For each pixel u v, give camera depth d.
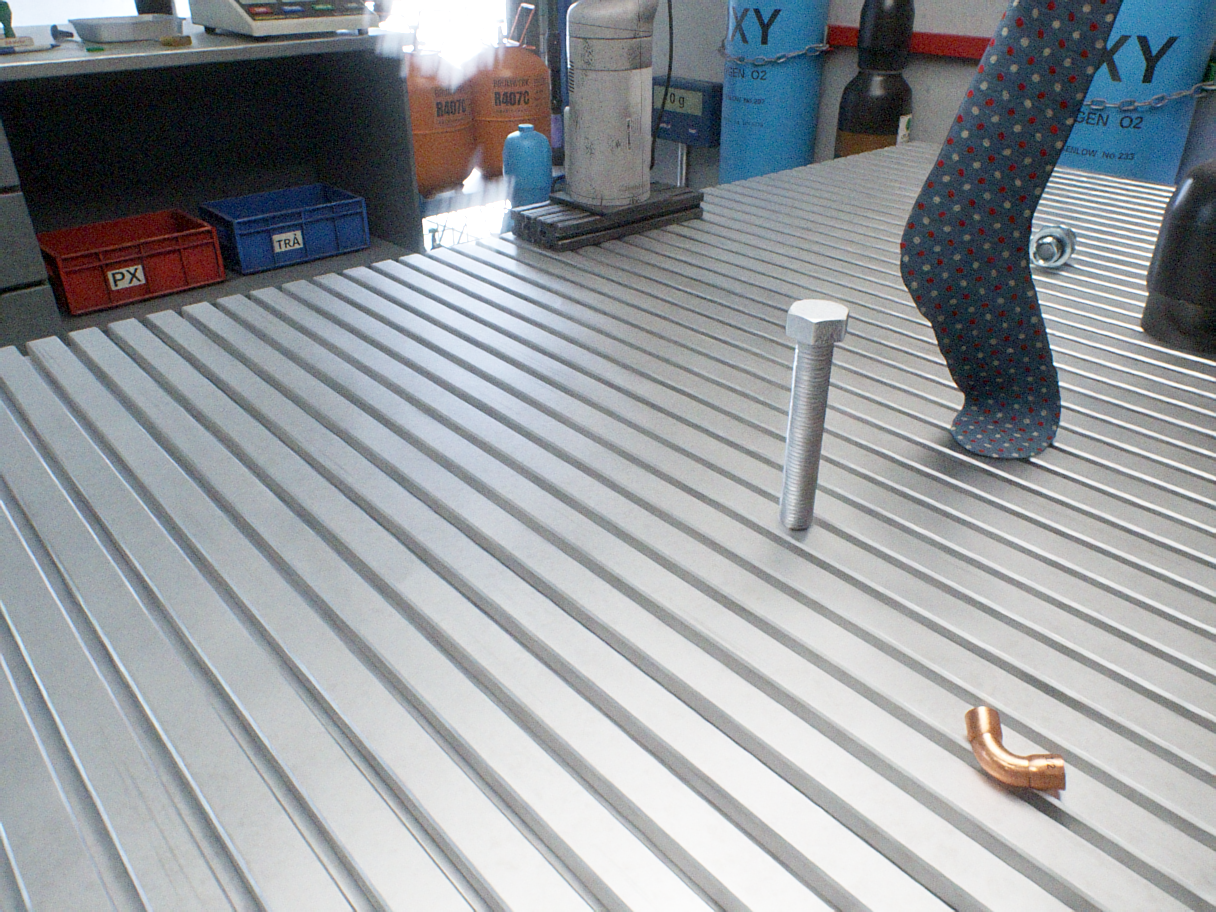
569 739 0.413
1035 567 0.524
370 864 0.358
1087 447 0.644
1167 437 0.657
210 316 0.860
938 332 0.631
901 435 0.665
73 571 0.520
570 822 0.374
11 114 1.896
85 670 0.451
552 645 0.467
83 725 0.420
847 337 0.816
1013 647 0.465
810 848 0.364
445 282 0.951
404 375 0.747
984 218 0.583
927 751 0.407
